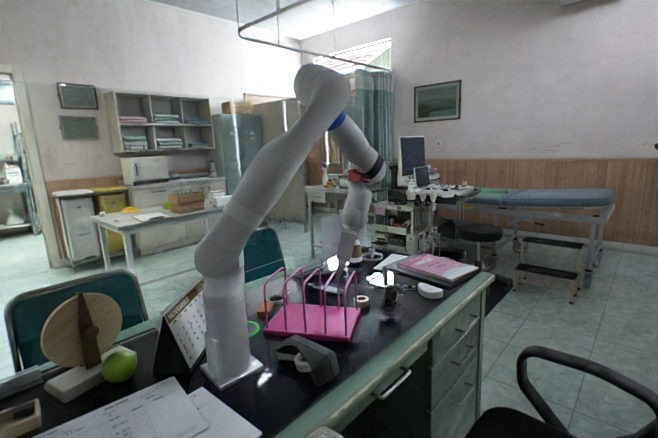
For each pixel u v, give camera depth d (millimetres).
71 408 744
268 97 5973
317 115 703
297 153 721
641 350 2082
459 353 1269
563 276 2710
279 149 709
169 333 890
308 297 1236
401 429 1232
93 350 832
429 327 1021
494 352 2123
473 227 2949
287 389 774
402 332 986
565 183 4044
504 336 2288
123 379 804
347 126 842
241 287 806
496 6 4203
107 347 869
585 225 3986
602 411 1639
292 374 824
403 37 5053
